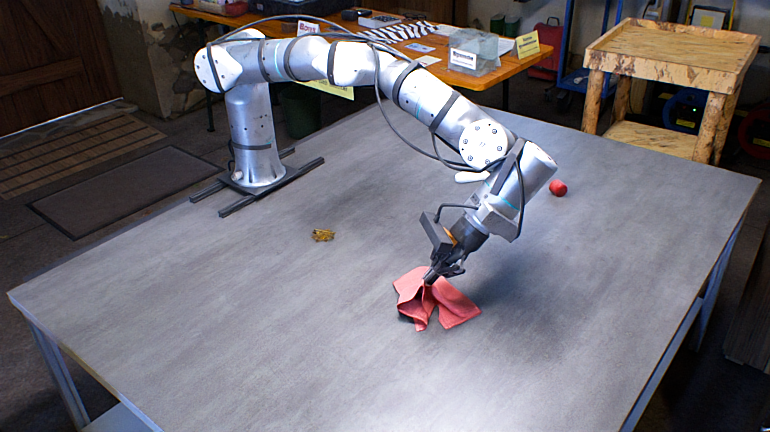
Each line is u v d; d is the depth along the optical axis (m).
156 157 3.614
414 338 1.295
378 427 1.107
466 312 1.345
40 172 3.491
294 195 1.809
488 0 4.756
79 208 3.146
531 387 1.175
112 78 4.245
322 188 1.839
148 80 3.990
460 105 1.368
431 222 1.288
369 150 2.044
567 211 1.696
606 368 1.210
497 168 1.254
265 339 1.305
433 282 1.337
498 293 1.411
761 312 1.990
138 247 1.605
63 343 1.311
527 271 1.476
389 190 1.819
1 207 3.192
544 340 1.280
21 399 2.097
